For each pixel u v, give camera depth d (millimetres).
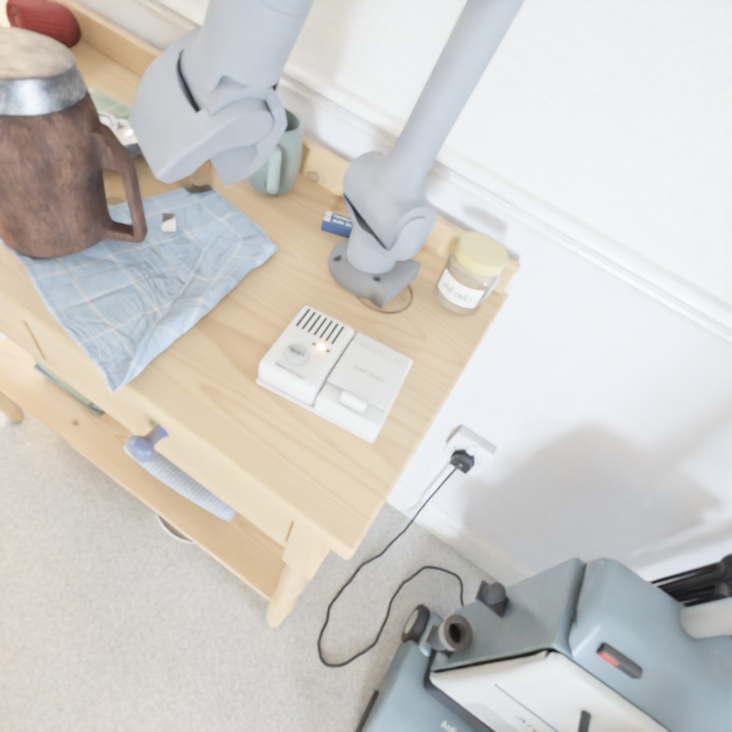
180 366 453
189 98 384
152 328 450
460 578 1196
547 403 777
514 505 1004
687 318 563
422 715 929
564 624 560
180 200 594
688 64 431
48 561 999
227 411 437
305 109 670
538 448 855
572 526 945
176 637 978
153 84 381
